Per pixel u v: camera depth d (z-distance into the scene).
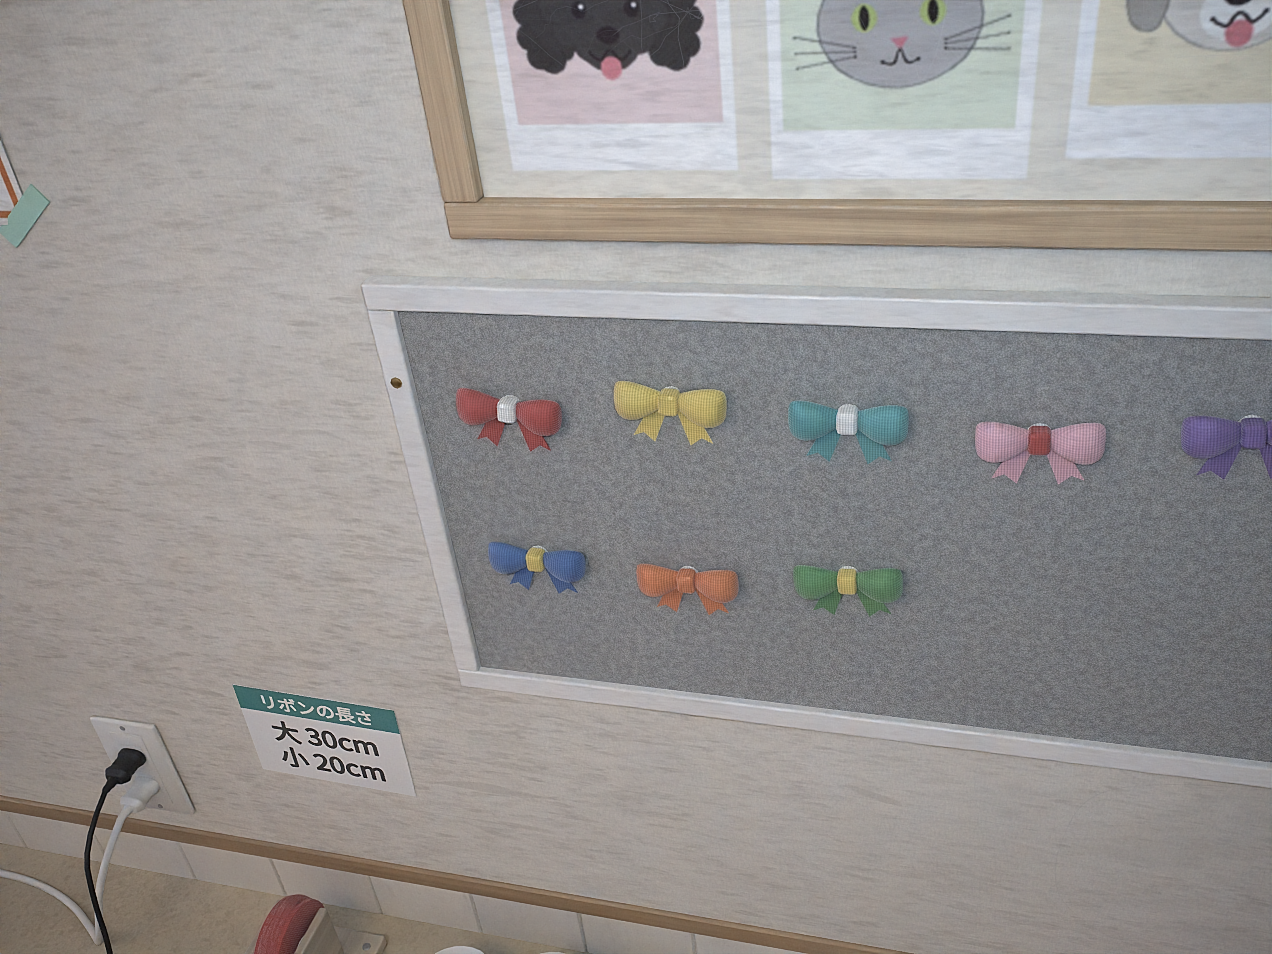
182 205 0.730
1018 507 0.685
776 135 0.601
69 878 1.214
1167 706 0.739
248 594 0.925
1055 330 0.612
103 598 0.976
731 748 0.879
